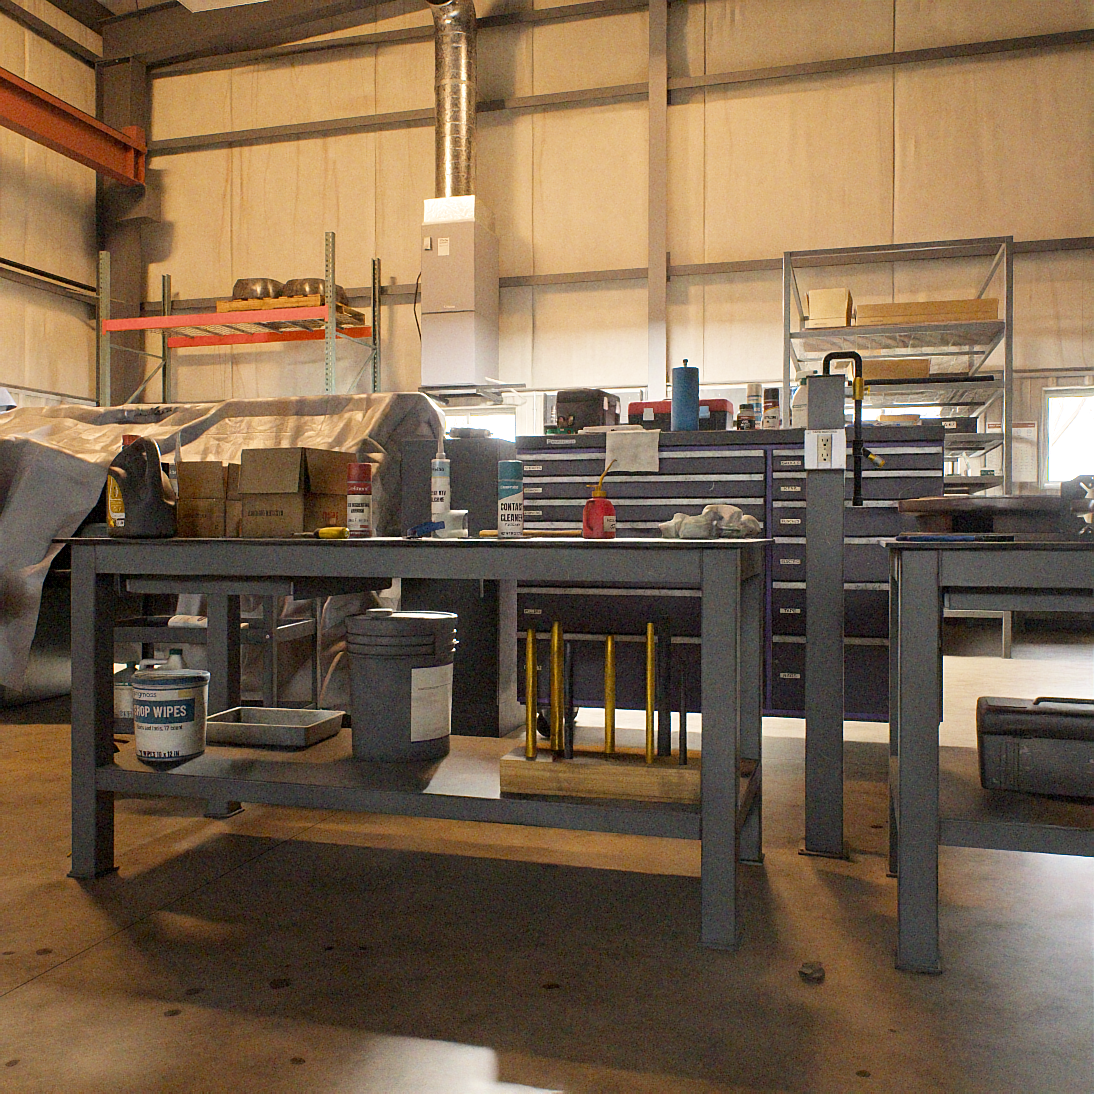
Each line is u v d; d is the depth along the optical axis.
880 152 10.166
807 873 2.697
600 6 10.769
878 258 10.031
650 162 10.536
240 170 12.132
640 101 10.831
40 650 5.380
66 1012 1.914
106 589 2.685
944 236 10.027
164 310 12.095
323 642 4.436
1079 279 9.676
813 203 10.337
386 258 11.633
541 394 10.972
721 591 2.207
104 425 5.604
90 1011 1.918
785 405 7.646
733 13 10.539
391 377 11.621
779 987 2.023
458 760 2.740
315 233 11.853
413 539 2.484
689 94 10.693
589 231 10.969
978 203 9.926
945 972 2.093
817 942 2.245
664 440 4.182
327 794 2.467
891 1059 1.748
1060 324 9.716
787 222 10.418
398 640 2.689
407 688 2.703
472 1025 1.866
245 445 5.184
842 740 2.837
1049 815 2.108
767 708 4.105
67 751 4.166
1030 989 2.016
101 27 12.110
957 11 9.967
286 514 2.773
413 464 4.467
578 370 11.010
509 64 11.209
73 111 10.493
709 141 10.620
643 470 4.188
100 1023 1.871
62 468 5.163
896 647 2.666
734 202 10.548
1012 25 9.836
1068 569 2.021
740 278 10.561
